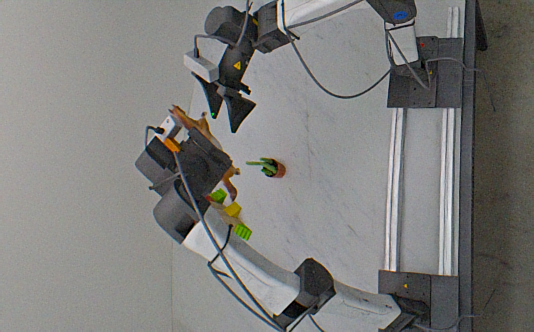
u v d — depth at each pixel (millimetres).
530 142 1770
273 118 1100
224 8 640
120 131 809
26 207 429
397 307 696
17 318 275
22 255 370
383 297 704
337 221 962
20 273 343
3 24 431
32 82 516
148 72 951
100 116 739
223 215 911
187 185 432
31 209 443
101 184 700
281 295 465
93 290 555
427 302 823
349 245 933
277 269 497
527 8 2057
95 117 720
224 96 631
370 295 677
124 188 784
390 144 1017
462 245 925
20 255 364
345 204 982
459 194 985
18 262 350
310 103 1113
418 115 1078
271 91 1139
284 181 1015
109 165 744
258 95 1136
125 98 845
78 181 620
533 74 1906
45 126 543
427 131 1057
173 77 1066
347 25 1215
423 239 934
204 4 1240
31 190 458
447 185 968
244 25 647
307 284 499
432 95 1050
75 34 669
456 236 933
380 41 1182
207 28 633
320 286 525
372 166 1024
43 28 559
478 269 1544
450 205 941
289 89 1137
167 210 407
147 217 849
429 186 993
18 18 478
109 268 641
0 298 252
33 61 524
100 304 559
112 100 792
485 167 1737
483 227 1623
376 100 1104
